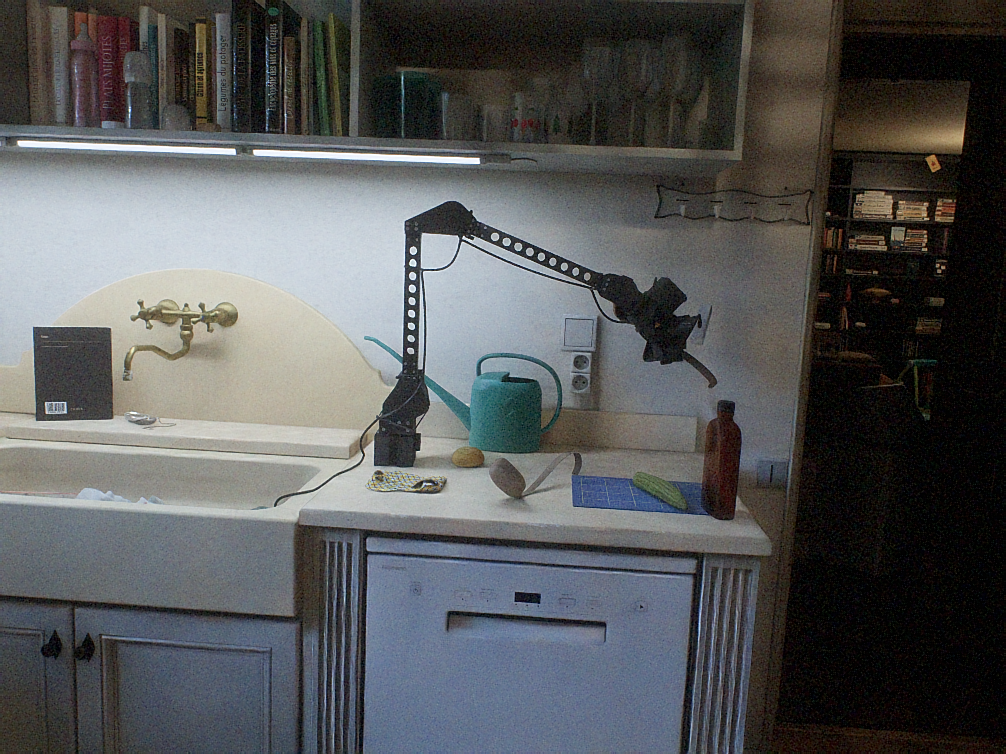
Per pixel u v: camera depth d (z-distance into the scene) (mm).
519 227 1990
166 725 1569
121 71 1730
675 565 1443
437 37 1892
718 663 1465
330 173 2004
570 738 1504
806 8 1876
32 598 1558
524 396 1911
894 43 4245
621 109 1935
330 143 1638
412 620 1494
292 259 2040
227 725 1560
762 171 1932
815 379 6411
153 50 1726
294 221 2026
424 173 1988
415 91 1963
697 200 1945
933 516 4660
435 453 1893
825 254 8682
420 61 1952
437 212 1689
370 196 2005
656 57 1913
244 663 1539
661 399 2023
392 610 1494
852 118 6607
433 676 1507
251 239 2040
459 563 1473
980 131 4360
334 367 2040
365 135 1693
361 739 1557
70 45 1748
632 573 1454
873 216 8321
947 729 2472
